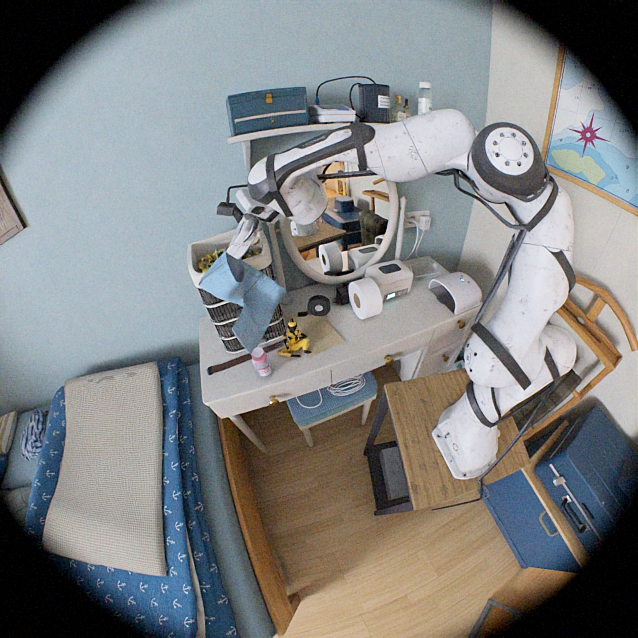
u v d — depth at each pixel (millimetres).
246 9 344
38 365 776
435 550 794
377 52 531
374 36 484
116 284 773
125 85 377
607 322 555
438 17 435
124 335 924
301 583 743
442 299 985
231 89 518
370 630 532
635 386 437
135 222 672
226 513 653
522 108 589
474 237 1206
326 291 1071
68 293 686
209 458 794
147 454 718
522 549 611
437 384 693
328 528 961
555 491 523
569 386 580
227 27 371
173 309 952
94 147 451
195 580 407
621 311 439
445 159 318
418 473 514
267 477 1180
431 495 466
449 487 471
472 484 462
